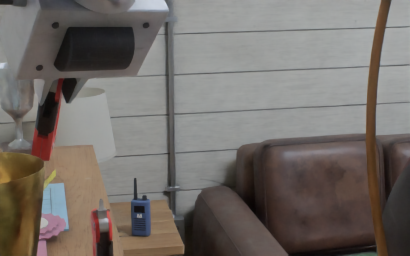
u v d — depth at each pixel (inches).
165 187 108.66
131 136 106.08
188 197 109.69
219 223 93.60
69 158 61.67
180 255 111.29
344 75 110.72
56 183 55.06
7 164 26.42
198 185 109.62
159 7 26.45
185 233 110.74
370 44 110.55
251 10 105.88
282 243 98.58
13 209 23.40
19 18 25.50
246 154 102.67
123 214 100.46
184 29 104.51
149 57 104.32
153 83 105.19
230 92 107.72
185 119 107.17
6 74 56.19
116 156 106.50
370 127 16.12
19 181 23.27
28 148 57.91
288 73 108.91
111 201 107.45
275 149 98.82
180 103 106.56
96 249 35.09
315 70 109.65
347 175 99.67
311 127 111.33
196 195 109.88
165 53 104.66
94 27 25.66
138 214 92.04
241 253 84.28
